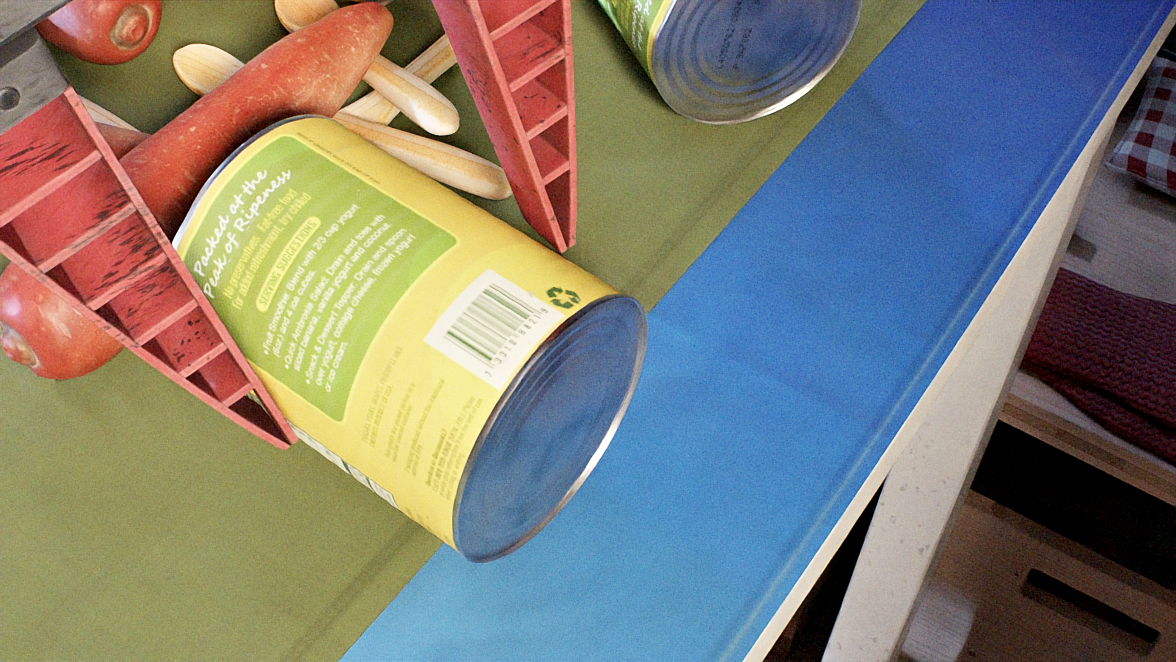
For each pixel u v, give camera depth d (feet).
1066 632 3.558
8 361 1.430
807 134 1.749
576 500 1.385
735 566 1.351
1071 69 1.884
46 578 1.275
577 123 1.727
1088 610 4.366
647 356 1.507
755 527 1.381
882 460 1.463
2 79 0.904
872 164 1.727
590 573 1.334
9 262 1.515
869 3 1.933
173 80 1.723
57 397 1.407
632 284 1.567
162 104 1.694
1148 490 3.088
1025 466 4.609
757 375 1.502
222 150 1.440
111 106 1.685
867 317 1.567
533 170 1.226
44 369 1.366
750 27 1.650
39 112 1.018
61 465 1.355
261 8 1.824
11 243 0.986
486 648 1.275
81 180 1.044
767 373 1.505
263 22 1.806
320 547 1.324
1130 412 3.089
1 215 0.958
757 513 1.392
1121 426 3.071
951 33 1.910
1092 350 3.150
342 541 1.330
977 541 3.531
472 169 1.530
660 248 1.605
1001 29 1.927
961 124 1.790
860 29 1.893
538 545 1.349
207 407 1.415
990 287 1.612
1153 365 3.136
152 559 1.299
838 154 1.733
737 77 1.697
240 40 1.780
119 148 1.508
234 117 1.458
